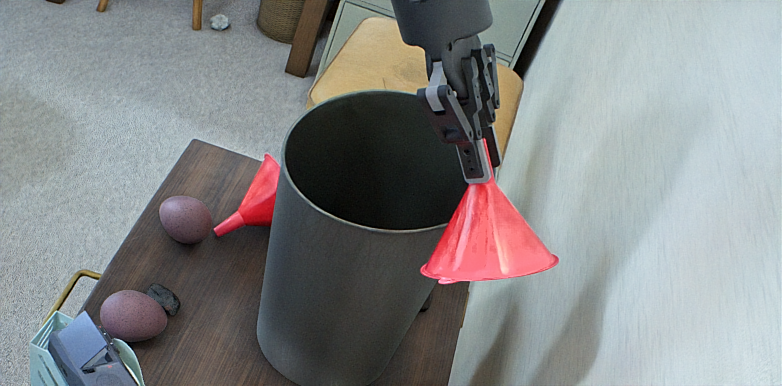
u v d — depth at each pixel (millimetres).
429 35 632
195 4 2374
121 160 1996
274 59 2444
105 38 2290
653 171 861
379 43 1401
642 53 1056
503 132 1350
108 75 2186
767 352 511
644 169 895
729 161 666
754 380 516
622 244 888
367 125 960
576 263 1046
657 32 1014
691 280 673
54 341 793
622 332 797
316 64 2488
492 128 717
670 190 791
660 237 778
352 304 884
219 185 1203
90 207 1874
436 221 1014
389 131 975
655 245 785
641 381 709
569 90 1481
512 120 1402
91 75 2167
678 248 724
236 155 1253
